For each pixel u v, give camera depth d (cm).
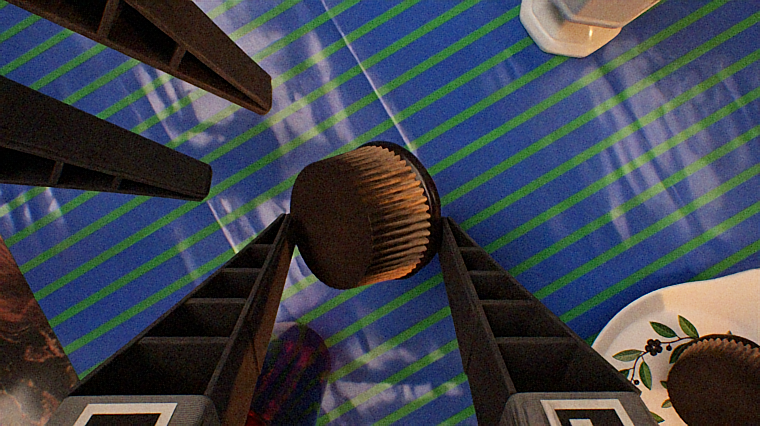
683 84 27.9
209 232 28.8
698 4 28.0
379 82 28.6
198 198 14.2
